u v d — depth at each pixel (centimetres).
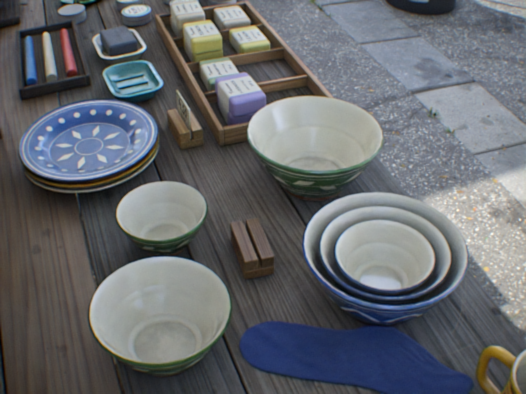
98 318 66.5
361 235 76.8
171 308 73.0
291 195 91.8
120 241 84.1
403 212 77.5
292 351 70.5
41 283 78.0
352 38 309.3
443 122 252.7
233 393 66.4
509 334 72.1
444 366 68.5
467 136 245.3
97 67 121.4
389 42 307.3
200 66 114.6
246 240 80.3
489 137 245.1
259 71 118.3
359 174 87.0
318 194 88.2
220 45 117.8
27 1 149.9
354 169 83.9
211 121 102.1
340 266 71.2
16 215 87.9
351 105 95.0
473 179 223.8
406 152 235.9
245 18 130.2
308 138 97.4
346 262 75.0
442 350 70.6
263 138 93.2
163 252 79.4
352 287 68.1
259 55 120.3
